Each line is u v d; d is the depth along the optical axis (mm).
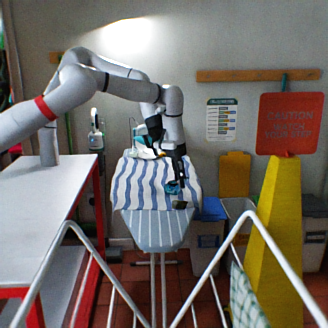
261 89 2105
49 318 1411
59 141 2161
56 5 1893
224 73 2044
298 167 1259
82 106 2092
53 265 1770
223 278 2121
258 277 1370
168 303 1914
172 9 1926
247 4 1935
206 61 2033
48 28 1932
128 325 1761
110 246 2427
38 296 885
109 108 2103
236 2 1929
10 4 1881
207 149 2224
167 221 1108
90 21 1929
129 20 1936
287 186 1276
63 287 1600
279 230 1319
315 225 2028
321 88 2120
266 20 1969
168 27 1958
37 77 2021
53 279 1658
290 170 1261
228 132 2189
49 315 1427
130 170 1605
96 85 882
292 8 1953
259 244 1384
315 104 1229
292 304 1403
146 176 1522
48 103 854
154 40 1979
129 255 2380
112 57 2001
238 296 796
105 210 2286
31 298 557
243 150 2238
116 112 2114
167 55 2011
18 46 1957
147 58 2012
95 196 1981
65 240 2411
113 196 1312
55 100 855
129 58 2007
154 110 1295
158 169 1612
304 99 1221
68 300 1514
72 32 1944
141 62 2018
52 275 1689
